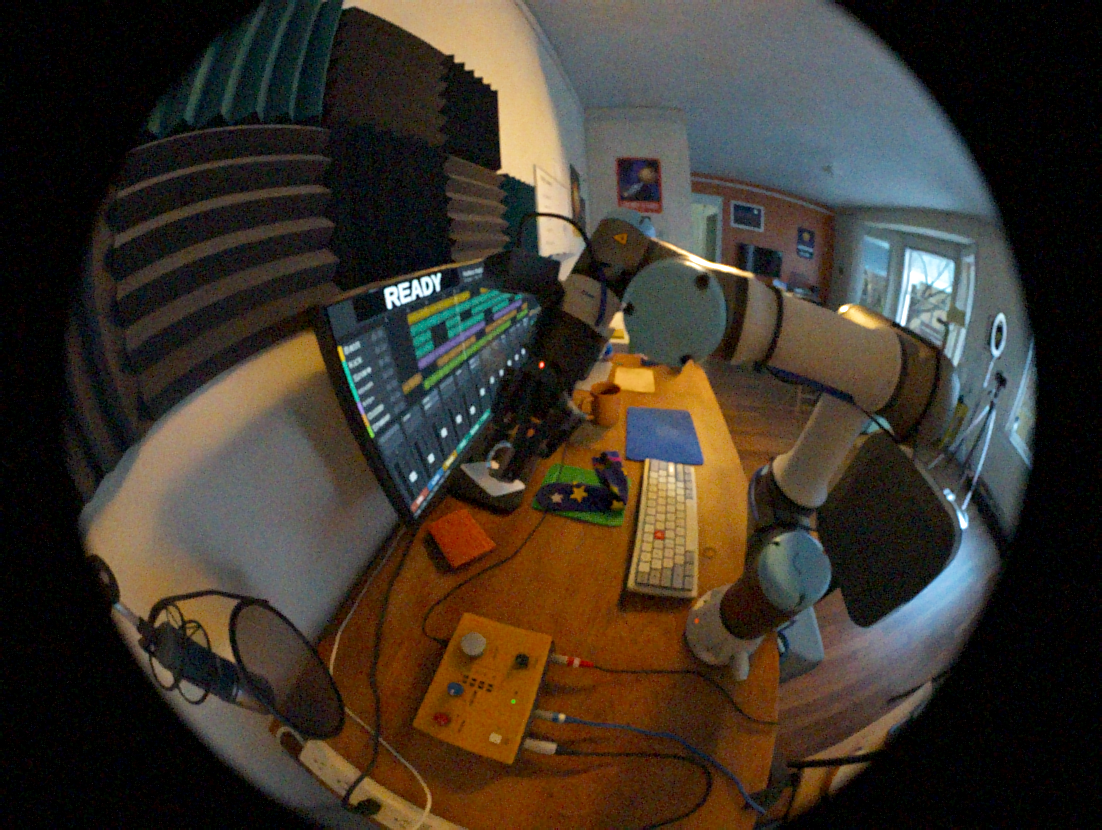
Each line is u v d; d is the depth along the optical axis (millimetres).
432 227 452
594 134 1974
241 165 98
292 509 271
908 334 82
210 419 159
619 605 339
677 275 127
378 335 264
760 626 173
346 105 178
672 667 238
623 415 777
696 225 5714
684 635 276
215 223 106
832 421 186
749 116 1280
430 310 343
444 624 316
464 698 190
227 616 112
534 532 472
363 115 219
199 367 127
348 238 289
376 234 332
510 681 215
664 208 2206
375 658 240
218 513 154
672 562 367
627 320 154
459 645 254
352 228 312
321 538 314
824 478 204
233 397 191
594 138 1999
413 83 276
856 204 1952
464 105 410
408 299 299
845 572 319
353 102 198
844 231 2665
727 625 216
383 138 279
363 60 153
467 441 471
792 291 3696
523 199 847
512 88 642
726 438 647
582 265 252
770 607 162
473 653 236
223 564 140
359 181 280
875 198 1353
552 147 1167
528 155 903
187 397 127
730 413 1980
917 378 67
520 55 600
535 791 91
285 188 180
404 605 335
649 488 504
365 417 257
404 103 272
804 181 2252
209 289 129
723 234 4010
